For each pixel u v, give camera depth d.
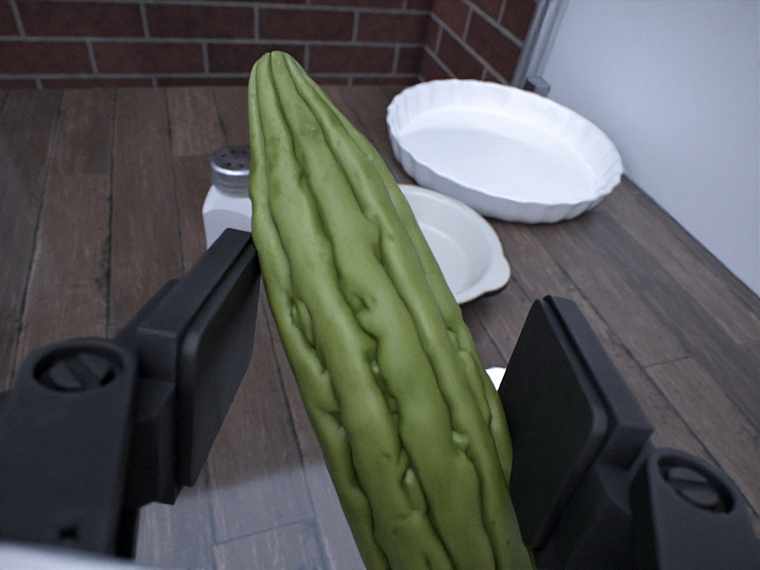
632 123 0.627
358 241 0.086
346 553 0.287
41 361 0.059
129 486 0.065
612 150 0.607
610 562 0.068
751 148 0.496
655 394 0.402
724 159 0.524
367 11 1.144
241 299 0.088
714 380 0.421
